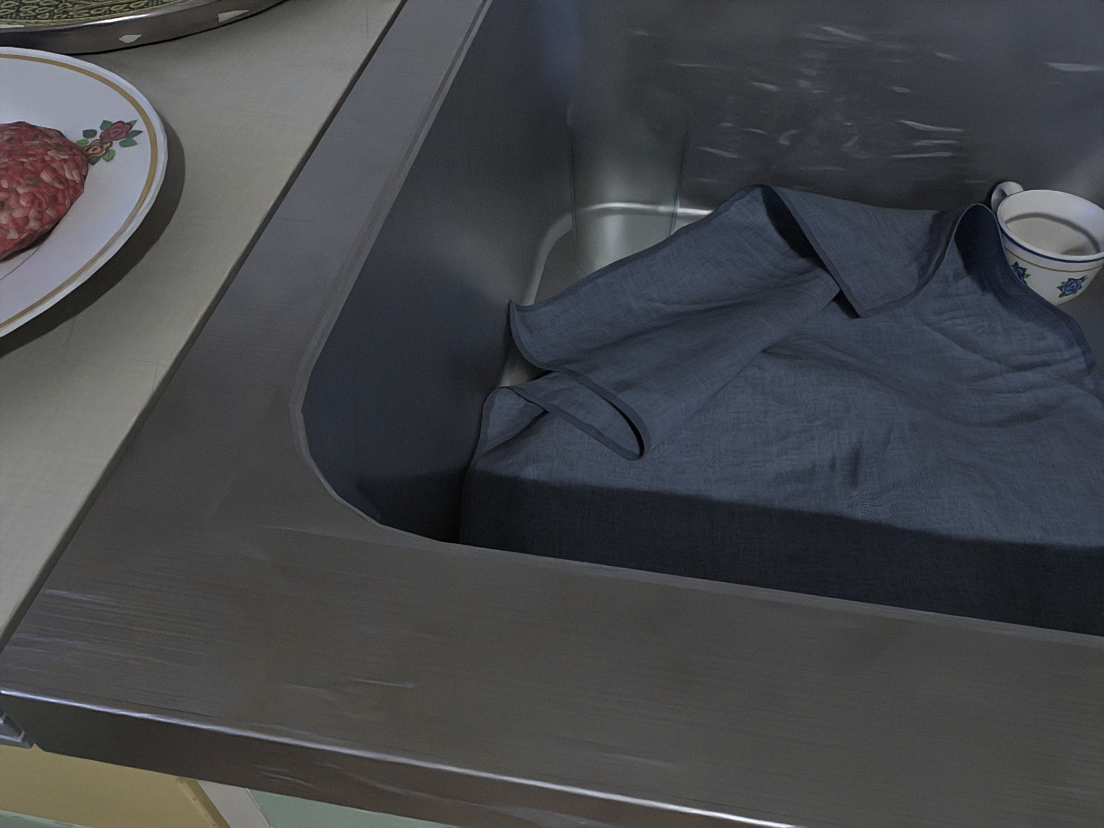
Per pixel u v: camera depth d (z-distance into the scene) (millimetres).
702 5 501
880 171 545
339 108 371
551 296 533
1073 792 187
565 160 557
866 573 392
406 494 360
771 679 204
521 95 497
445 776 193
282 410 259
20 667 207
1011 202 508
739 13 501
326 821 322
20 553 227
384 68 384
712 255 552
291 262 301
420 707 200
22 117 331
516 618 214
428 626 213
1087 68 489
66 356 273
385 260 323
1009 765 191
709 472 437
